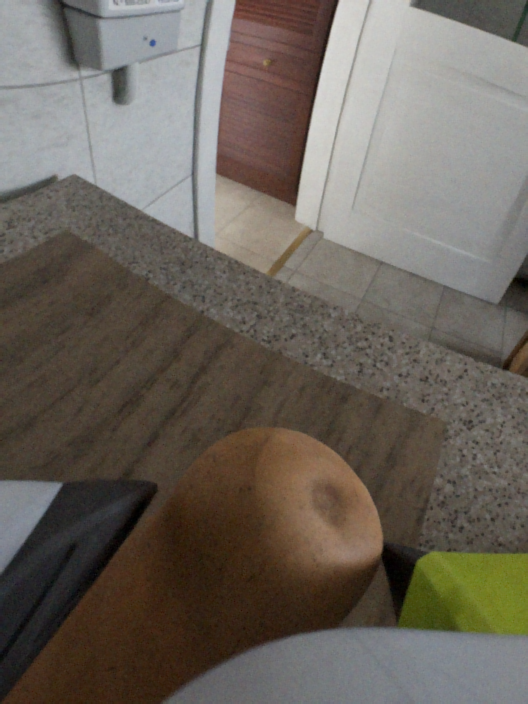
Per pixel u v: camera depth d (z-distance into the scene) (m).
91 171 0.424
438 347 0.360
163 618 0.064
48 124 0.339
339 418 0.275
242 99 1.691
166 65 0.491
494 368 0.359
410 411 0.298
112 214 0.347
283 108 1.672
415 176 1.578
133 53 0.369
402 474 0.253
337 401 0.286
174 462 0.202
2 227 0.284
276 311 0.335
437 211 1.640
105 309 0.265
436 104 1.412
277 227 1.793
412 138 1.499
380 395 0.303
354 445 0.261
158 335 0.270
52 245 0.287
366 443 0.265
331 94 1.510
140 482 0.077
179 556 0.064
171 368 0.254
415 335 1.549
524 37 1.769
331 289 1.604
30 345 0.219
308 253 1.726
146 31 0.373
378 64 1.369
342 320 0.351
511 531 0.234
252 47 1.552
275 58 1.556
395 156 1.551
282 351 0.305
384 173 1.599
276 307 0.338
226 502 0.069
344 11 1.327
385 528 0.217
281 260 1.636
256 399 0.264
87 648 0.073
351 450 0.257
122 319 0.266
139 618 0.068
